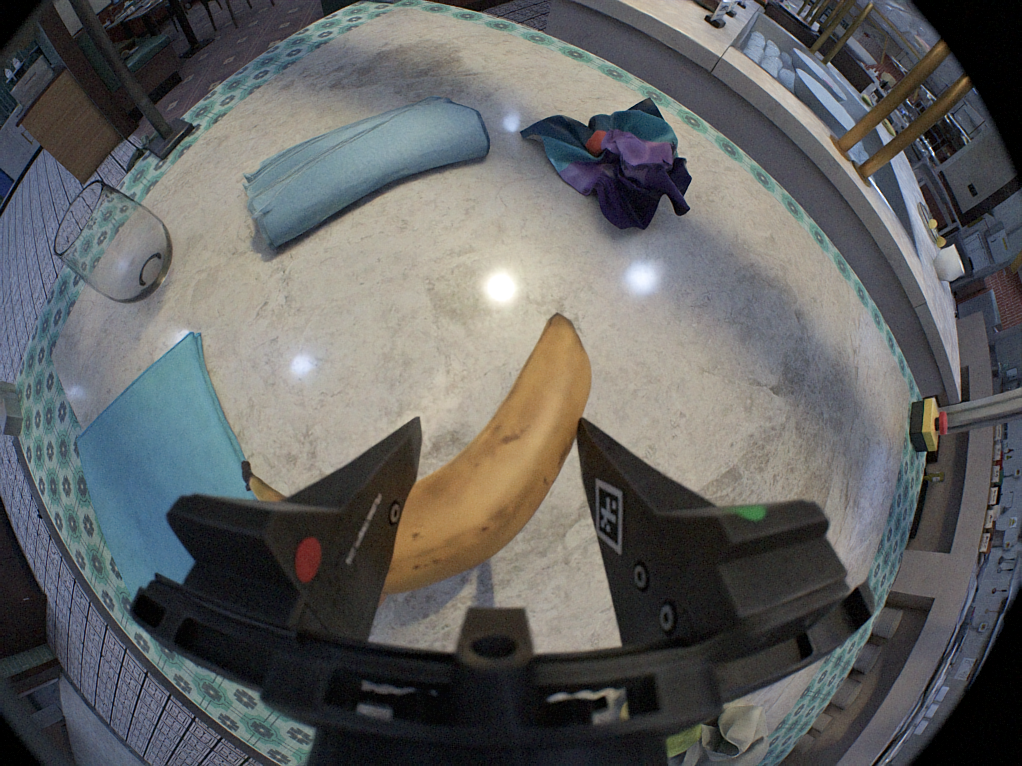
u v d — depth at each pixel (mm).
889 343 316
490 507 104
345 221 274
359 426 248
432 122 258
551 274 276
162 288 254
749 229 307
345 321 259
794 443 269
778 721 206
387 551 97
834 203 344
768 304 292
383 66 315
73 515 206
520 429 114
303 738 194
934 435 242
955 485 625
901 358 316
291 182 243
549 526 244
